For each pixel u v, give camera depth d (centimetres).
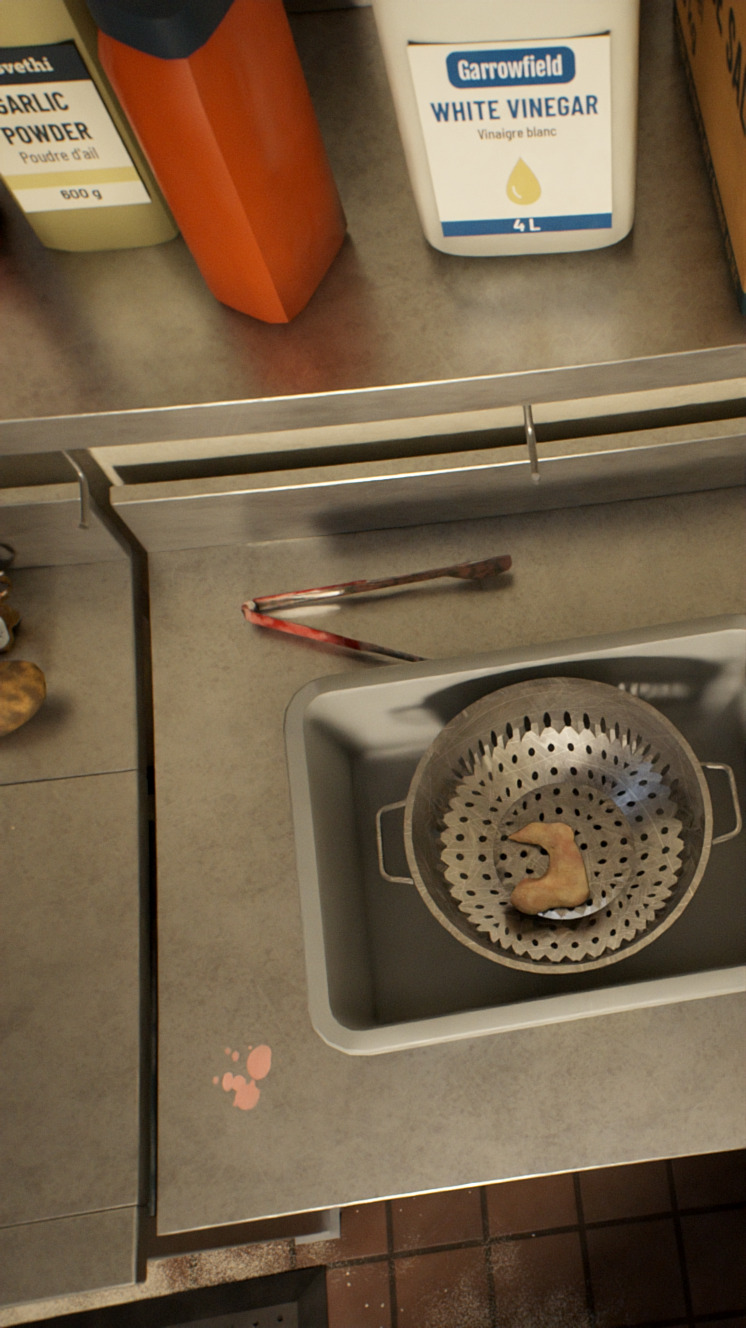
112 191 76.7
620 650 120.1
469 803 128.4
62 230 79.1
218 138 66.3
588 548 137.8
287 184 72.7
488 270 80.8
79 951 122.5
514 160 72.8
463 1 64.2
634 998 109.3
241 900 125.9
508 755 125.1
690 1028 121.4
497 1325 197.1
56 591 134.5
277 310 77.9
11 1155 116.8
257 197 70.8
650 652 121.1
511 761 125.3
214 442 129.0
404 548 138.0
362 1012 116.9
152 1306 198.3
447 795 122.0
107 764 128.4
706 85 78.7
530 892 119.8
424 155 72.9
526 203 75.8
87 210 77.9
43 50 68.3
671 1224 201.2
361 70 85.5
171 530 134.2
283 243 74.5
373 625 135.2
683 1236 200.7
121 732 129.5
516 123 70.6
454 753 120.3
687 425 130.8
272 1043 121.4
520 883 121.4
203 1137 118.9
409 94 69.3
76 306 80.1
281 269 75.6
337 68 85.5
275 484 129.1
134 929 123.1
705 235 81.4
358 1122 119.0
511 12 64.7
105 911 123.7
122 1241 114.3
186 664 134.0
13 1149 116.9
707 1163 204.0
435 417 129.2
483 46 66.2
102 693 130.8
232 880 126.5
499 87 68.4
